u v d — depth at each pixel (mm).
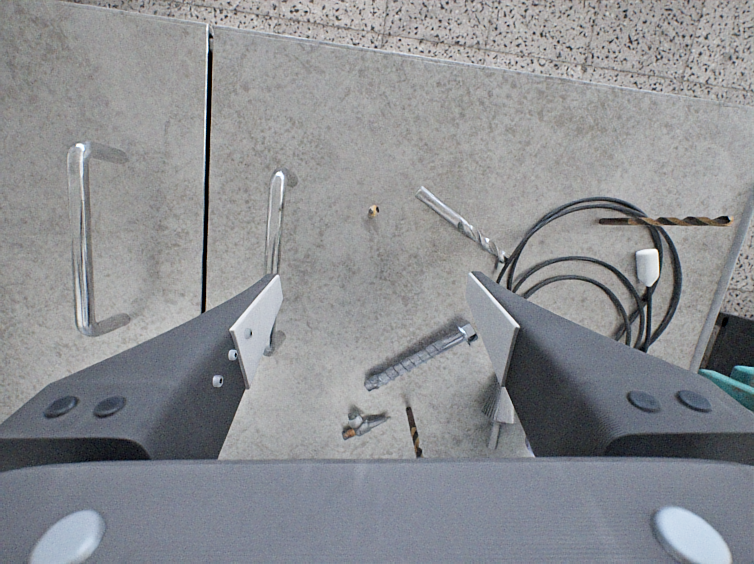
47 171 263
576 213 277
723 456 52
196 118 257
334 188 270
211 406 72
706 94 966
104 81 251
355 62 251
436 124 261
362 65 252
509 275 285
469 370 305
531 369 75
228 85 253
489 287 104
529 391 76
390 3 905
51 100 253
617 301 290
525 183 272
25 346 293
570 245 283
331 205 273
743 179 274
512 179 271
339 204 273
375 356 301
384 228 277
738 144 268
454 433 318
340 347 298
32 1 240
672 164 270
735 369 461
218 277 283
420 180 270
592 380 59
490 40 927
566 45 933
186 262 280
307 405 310
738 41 938
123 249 277
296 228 276
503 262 276
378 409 312
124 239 275
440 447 321
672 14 922
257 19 907
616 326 299
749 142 268
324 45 249
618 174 271
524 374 78
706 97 967
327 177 268
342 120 259
